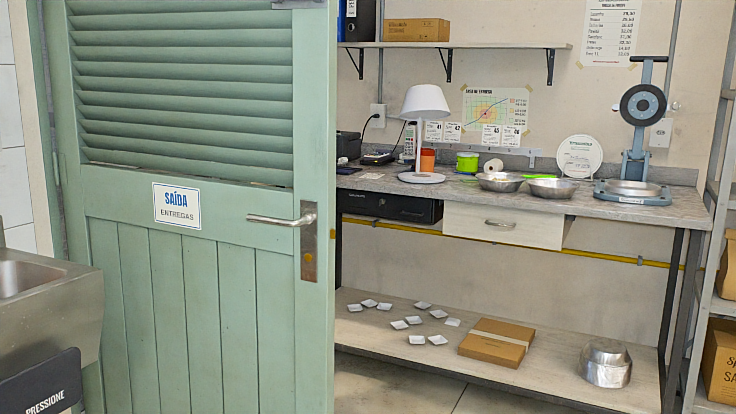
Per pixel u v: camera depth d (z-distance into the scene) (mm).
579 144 2361
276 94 1208
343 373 2573
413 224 2913
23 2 1419
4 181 1420
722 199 1907
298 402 1328
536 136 2571
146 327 1530
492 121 2639
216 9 1240
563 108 2500
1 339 1098
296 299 1270
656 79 2328
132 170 1433
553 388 2115
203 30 1244
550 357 2343
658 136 2327
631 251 2502
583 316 2647
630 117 2149
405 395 2411
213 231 1342
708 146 2299
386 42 2536
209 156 1329
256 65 1200
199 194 1338
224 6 1225
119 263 1529
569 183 2097
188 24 1277
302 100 1161
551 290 2685
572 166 2374
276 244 1265
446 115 2265
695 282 2208
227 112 1284
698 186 2343
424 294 2967
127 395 1626
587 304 2628
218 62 1268
